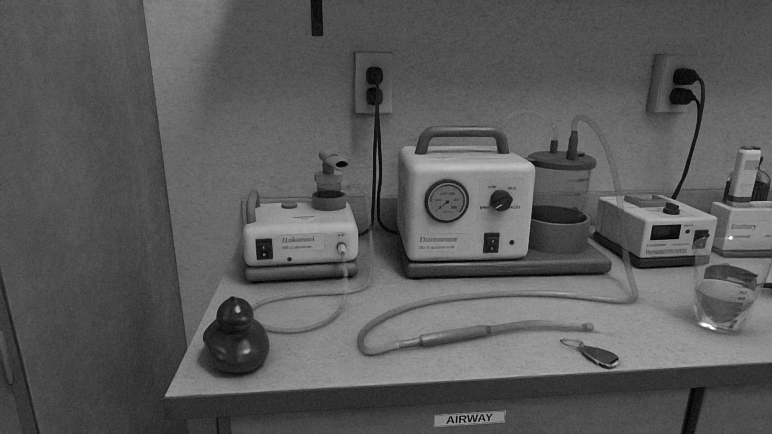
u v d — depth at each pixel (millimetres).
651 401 648
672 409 656
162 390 1001
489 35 1035
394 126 1071
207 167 1057
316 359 637
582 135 1120
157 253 992
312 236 828
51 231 622
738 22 1079
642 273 898
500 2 1017
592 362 635
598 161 1142
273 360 634
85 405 695
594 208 1148
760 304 788
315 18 976
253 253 821
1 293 529
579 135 1119
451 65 1045
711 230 909
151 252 959
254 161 1063
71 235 669
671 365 630
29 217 578
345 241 840
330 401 588
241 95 1020
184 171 1054
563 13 1037
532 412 634
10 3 553
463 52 1040
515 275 886
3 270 530
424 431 626
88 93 726
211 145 1044
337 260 851
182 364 625
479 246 852
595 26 1051
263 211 896
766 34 1094
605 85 1091
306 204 940
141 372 896
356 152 1080
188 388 580
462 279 869
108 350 769
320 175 893
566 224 886
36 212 592
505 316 746
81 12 711
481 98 1072
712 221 903
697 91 1116
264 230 818
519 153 1118
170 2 956
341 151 1076
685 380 632
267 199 1065
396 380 597
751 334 702
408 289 830
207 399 570
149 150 962
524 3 1023
